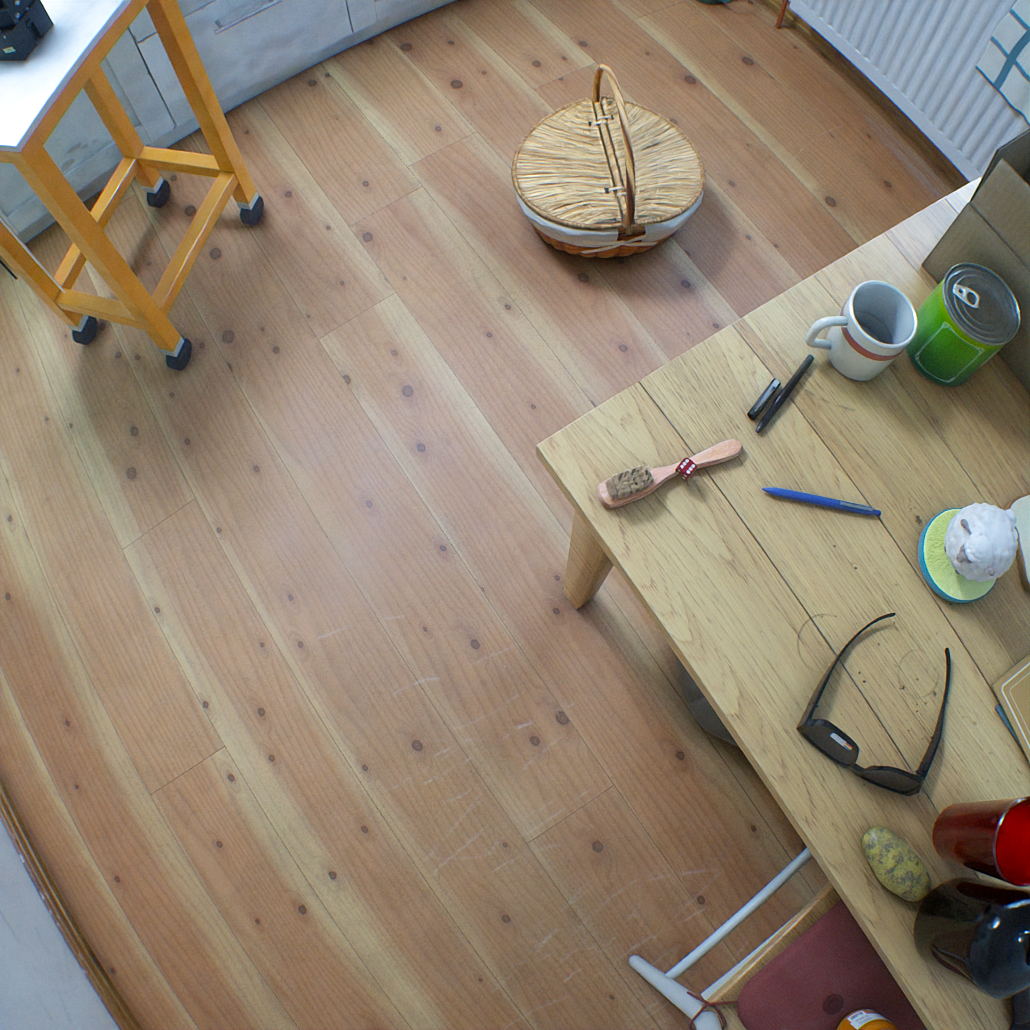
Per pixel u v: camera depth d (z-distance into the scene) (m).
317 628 1.579
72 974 1.306
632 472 0.850
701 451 0.885
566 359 1.714
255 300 1.748
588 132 1.624
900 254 0.953
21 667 1.549
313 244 1.782
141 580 1.597
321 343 1.721
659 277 1.764
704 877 1.472
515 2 1.983
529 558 1.615
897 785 0.780
